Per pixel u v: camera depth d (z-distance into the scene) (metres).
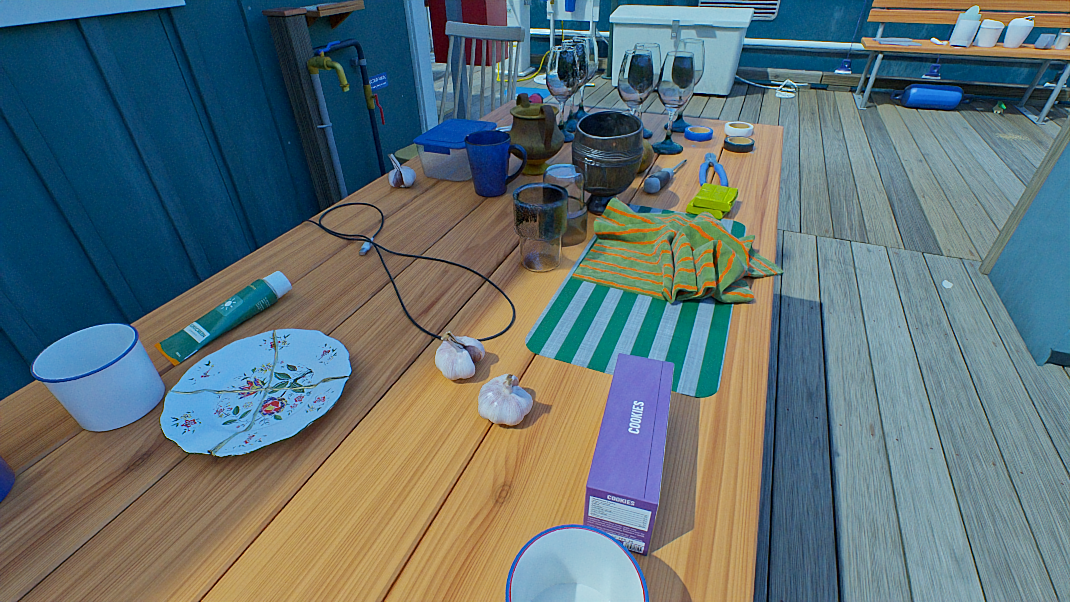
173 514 0.455
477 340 0.593
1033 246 1.844
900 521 1.245
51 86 1.270
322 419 0.543
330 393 0.551
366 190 1.038
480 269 0.784
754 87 4.754
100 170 1.406
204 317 0.664
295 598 0.395
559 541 0.362
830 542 1.201
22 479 0.487
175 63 1.525
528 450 0.506
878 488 1.316
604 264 0.780
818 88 4.689
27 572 0.415
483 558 0.419
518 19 4.995
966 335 1.806
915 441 1.435
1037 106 4.110
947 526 1.229
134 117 1.438
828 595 1.105
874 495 1.300
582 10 4.949
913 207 2.646
